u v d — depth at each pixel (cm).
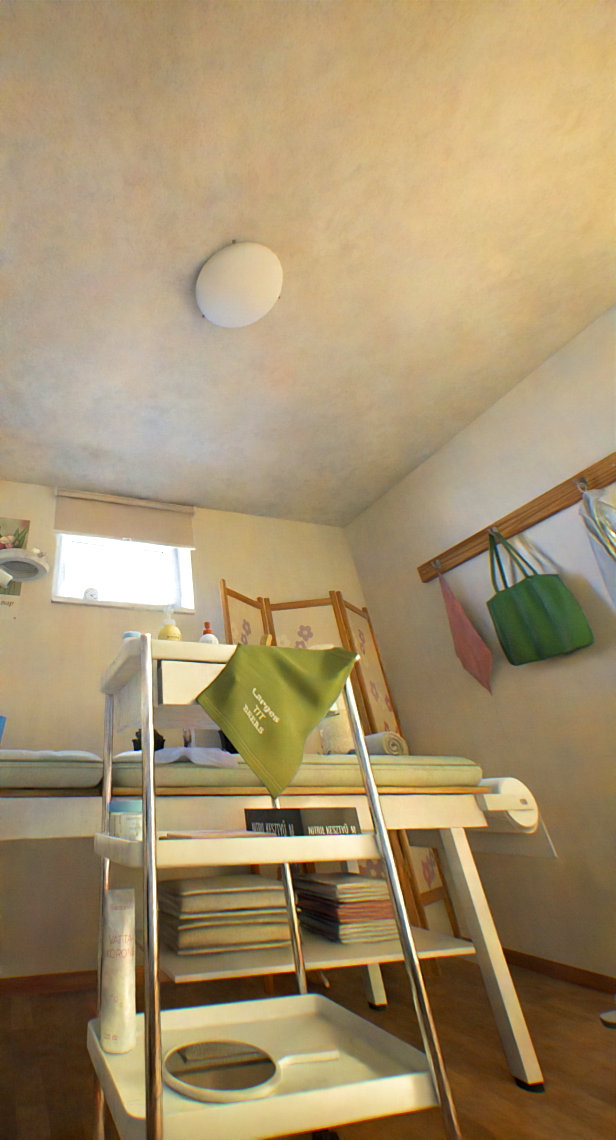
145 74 122.7
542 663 189.9
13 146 135.7
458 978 171.6
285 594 281.1
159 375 207.9
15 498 267.9
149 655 85.0
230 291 165.6
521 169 142.1
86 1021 140.8
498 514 216.0
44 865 183.2
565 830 175.0
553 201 149.7
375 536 292.4
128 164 139.8
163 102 127.6
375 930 126.2
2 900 174.5
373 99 127.6
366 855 78.3
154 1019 59.7
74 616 239.9
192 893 121.3
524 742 192.7
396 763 132.2
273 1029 85.2
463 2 112.4
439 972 175.5
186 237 157.9
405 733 251.4
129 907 87.7
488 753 206.6
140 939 129.9
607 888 160.9
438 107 129.2
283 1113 59.5
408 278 171.0
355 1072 71.0
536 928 180.1
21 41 117.2
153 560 294.0
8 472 266.1
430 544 251.0
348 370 206.8
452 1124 61.8
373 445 249.9
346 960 110.6
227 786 120.0
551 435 197.6
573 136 135.2
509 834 144.8
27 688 215.8
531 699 192.2
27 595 239.3
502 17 114.6
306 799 124.2
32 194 146.3
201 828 114.3
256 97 127.0
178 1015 86.5
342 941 122.4
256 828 97.6
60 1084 108.5
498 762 201.9
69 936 174.0
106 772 105.0
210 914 119.6
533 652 187.1
